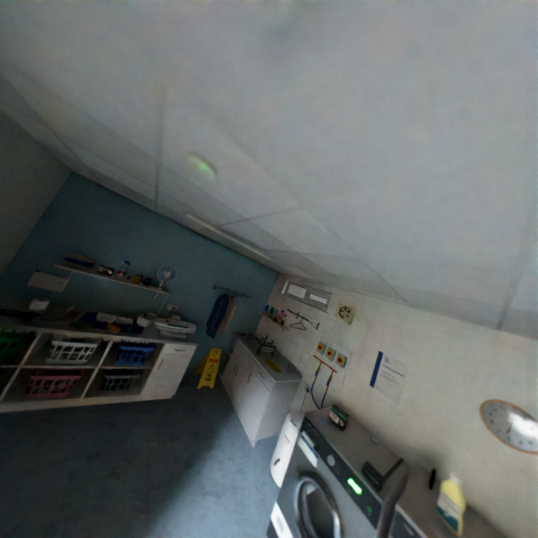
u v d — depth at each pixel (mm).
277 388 2312
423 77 268
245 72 355
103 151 1069
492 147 317
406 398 1717
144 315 2353
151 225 2513
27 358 1612
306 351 2725
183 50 360
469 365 1516
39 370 1770
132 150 901
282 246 1606
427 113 306
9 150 1244
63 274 2059
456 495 1010
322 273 2112
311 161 511
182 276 2832
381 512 1064
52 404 1748
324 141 434
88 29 395
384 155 409
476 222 491
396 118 331
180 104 497
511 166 333
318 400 2309
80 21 385
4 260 1740
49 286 2005
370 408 1887
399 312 2043
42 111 872
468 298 1062
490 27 208
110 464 1514
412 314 1947
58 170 1801
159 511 1361
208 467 1783
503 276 694
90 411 1858
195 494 1541
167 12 310
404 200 516
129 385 2217
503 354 1413
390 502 1175
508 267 628
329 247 1149
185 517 1384
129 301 2458
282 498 1480
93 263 2200
